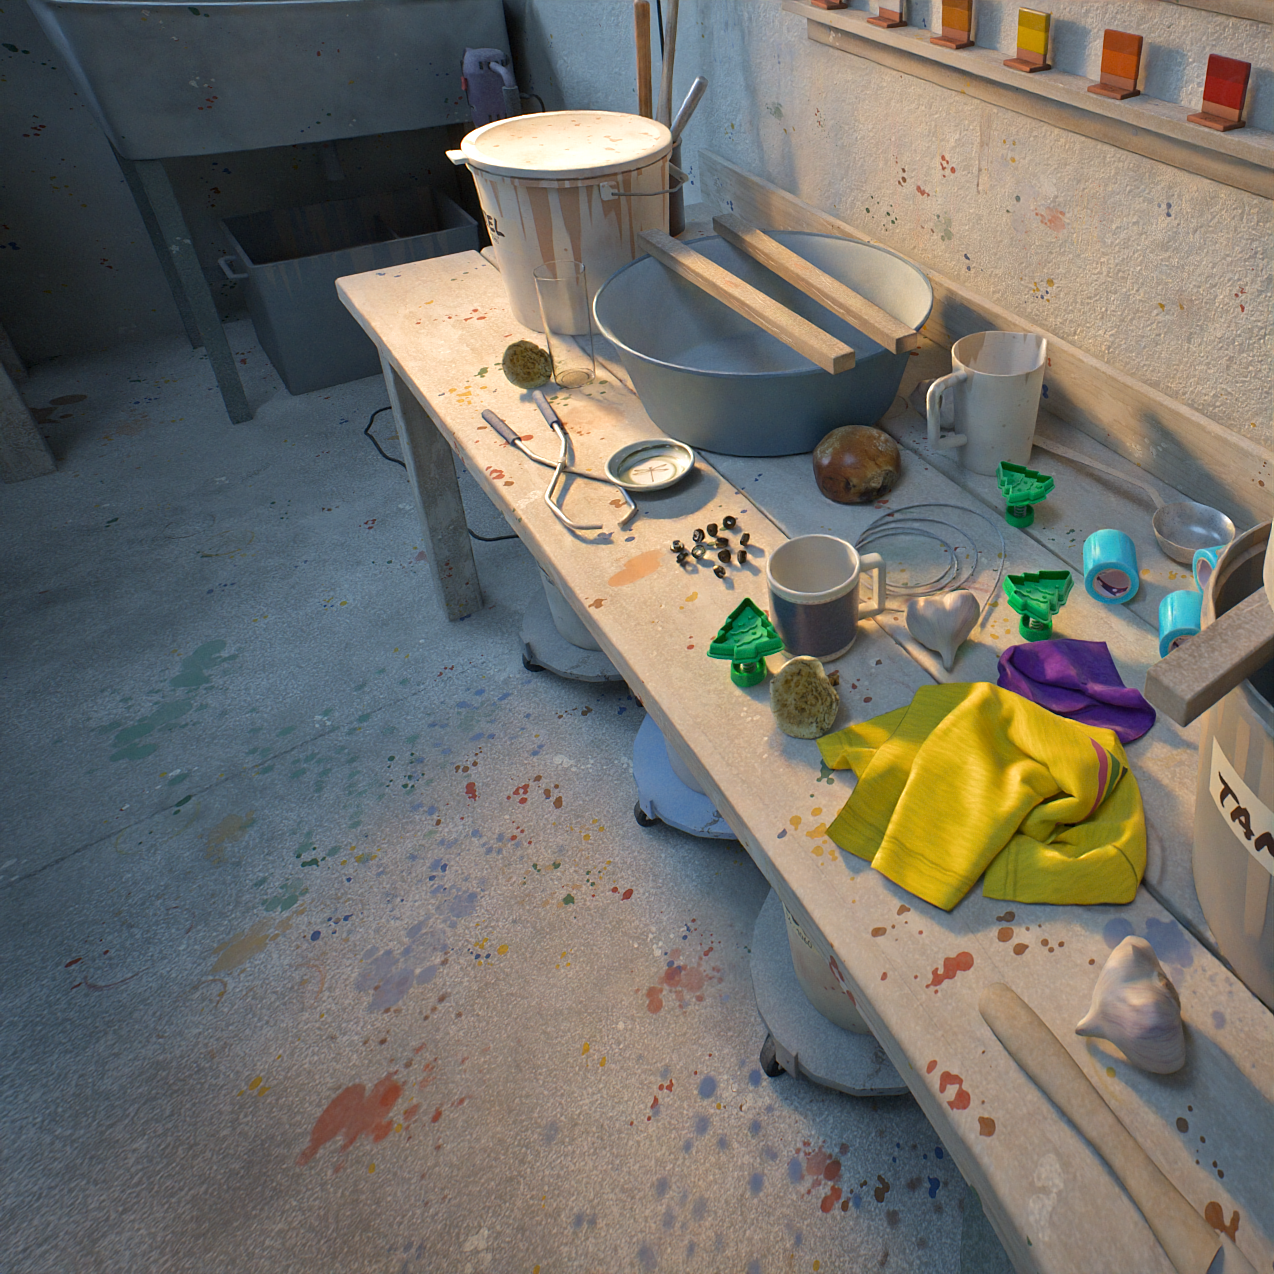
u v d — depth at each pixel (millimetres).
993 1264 1082
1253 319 1113
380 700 1743
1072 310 1323
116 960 1427
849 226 1635
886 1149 1221
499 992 1355
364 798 1587
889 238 1594
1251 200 1074
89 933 1458
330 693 1755
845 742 883
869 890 777
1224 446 1147
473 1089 1274
